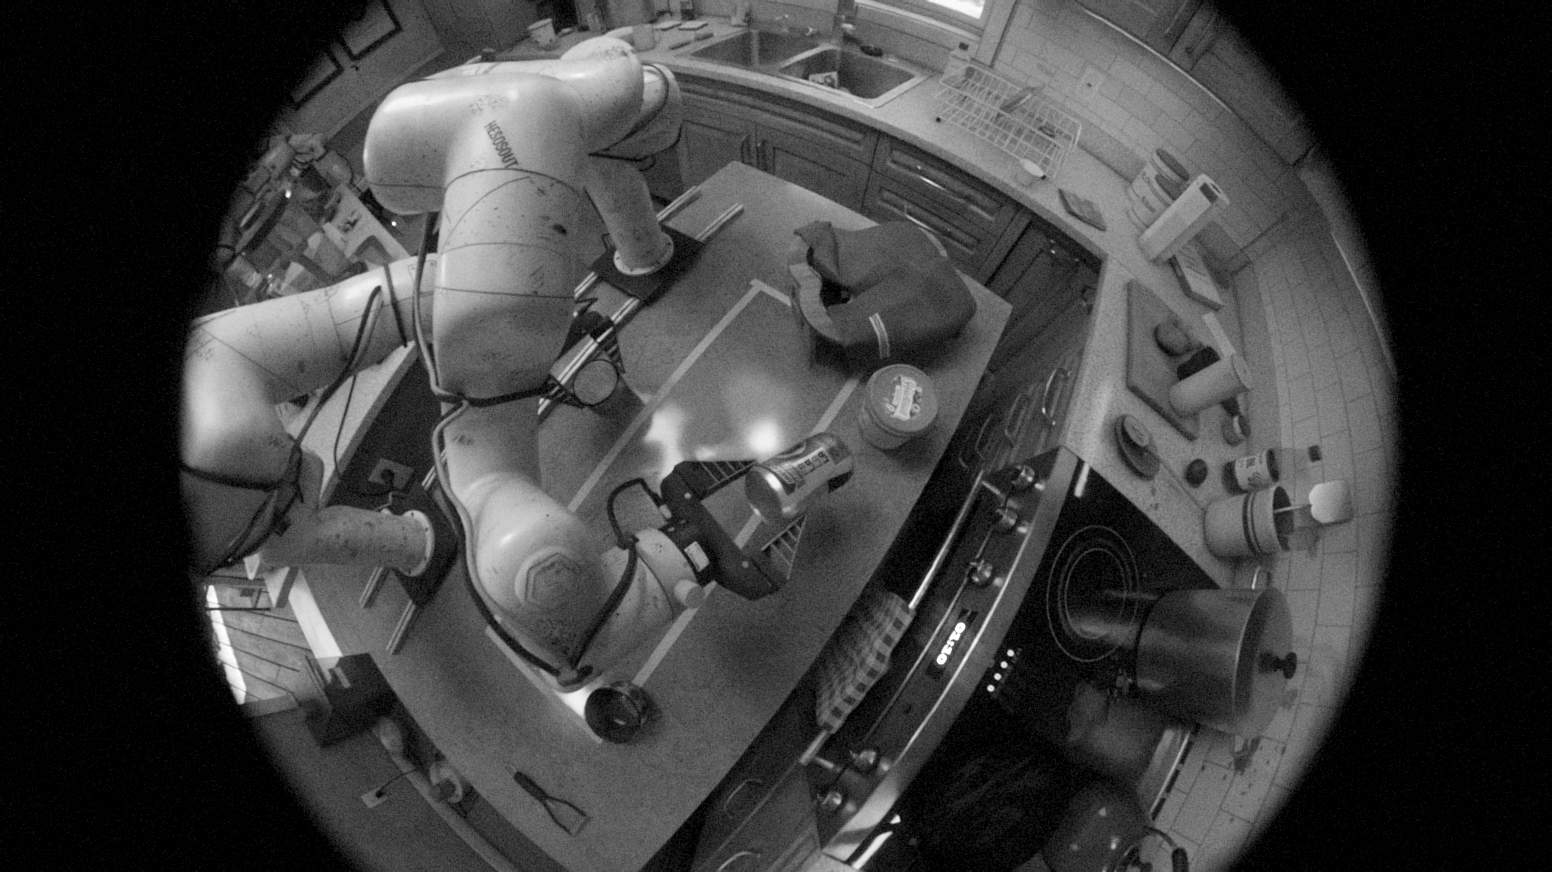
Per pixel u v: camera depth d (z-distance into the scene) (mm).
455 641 483
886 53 1002
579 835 399
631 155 446
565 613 180
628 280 667
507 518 162
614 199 499
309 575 1134
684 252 690
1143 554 506
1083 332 749
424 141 110
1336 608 237
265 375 120
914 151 865
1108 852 263
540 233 153
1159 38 360
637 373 640
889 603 690
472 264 134
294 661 961
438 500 552
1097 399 593
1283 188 467
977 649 461
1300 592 325
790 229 751
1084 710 428
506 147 127
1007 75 852
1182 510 537
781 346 665
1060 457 549
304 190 587
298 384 151
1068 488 535
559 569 170
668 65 924
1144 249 740
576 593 182
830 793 433
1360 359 292
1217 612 340
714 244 731
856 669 635
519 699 467
